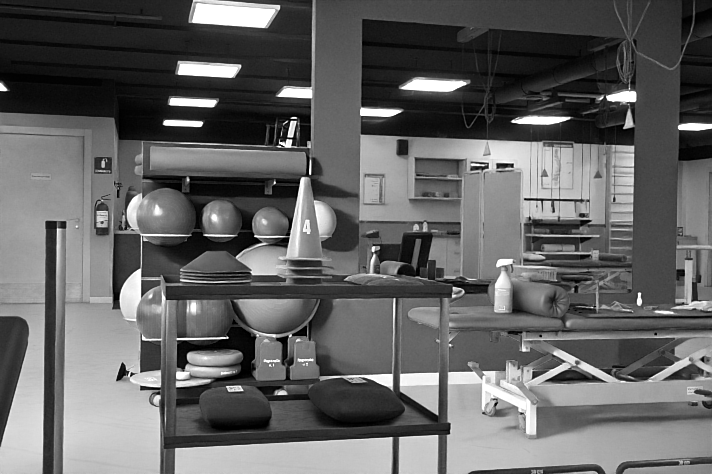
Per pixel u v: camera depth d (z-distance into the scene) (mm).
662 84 5826
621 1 5739
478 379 5511
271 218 4974
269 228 4969
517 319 4042
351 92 5285
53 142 10481
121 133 13471
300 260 2341
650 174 5814
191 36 8145
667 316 4260
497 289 4249
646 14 5787
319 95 5235
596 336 4210
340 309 5288
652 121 5811
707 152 15457
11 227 10376
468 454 3785
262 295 2059
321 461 3638
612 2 5722
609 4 5717
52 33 8124
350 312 5304
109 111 10638
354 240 5304
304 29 7779
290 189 5223
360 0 5291
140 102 12659
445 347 2182
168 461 2014
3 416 1243
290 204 5224
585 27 5676
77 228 10563
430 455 3759
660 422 4481
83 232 10572
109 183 10651
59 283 2245
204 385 4715
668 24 5830
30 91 10407
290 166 5069
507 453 3813
